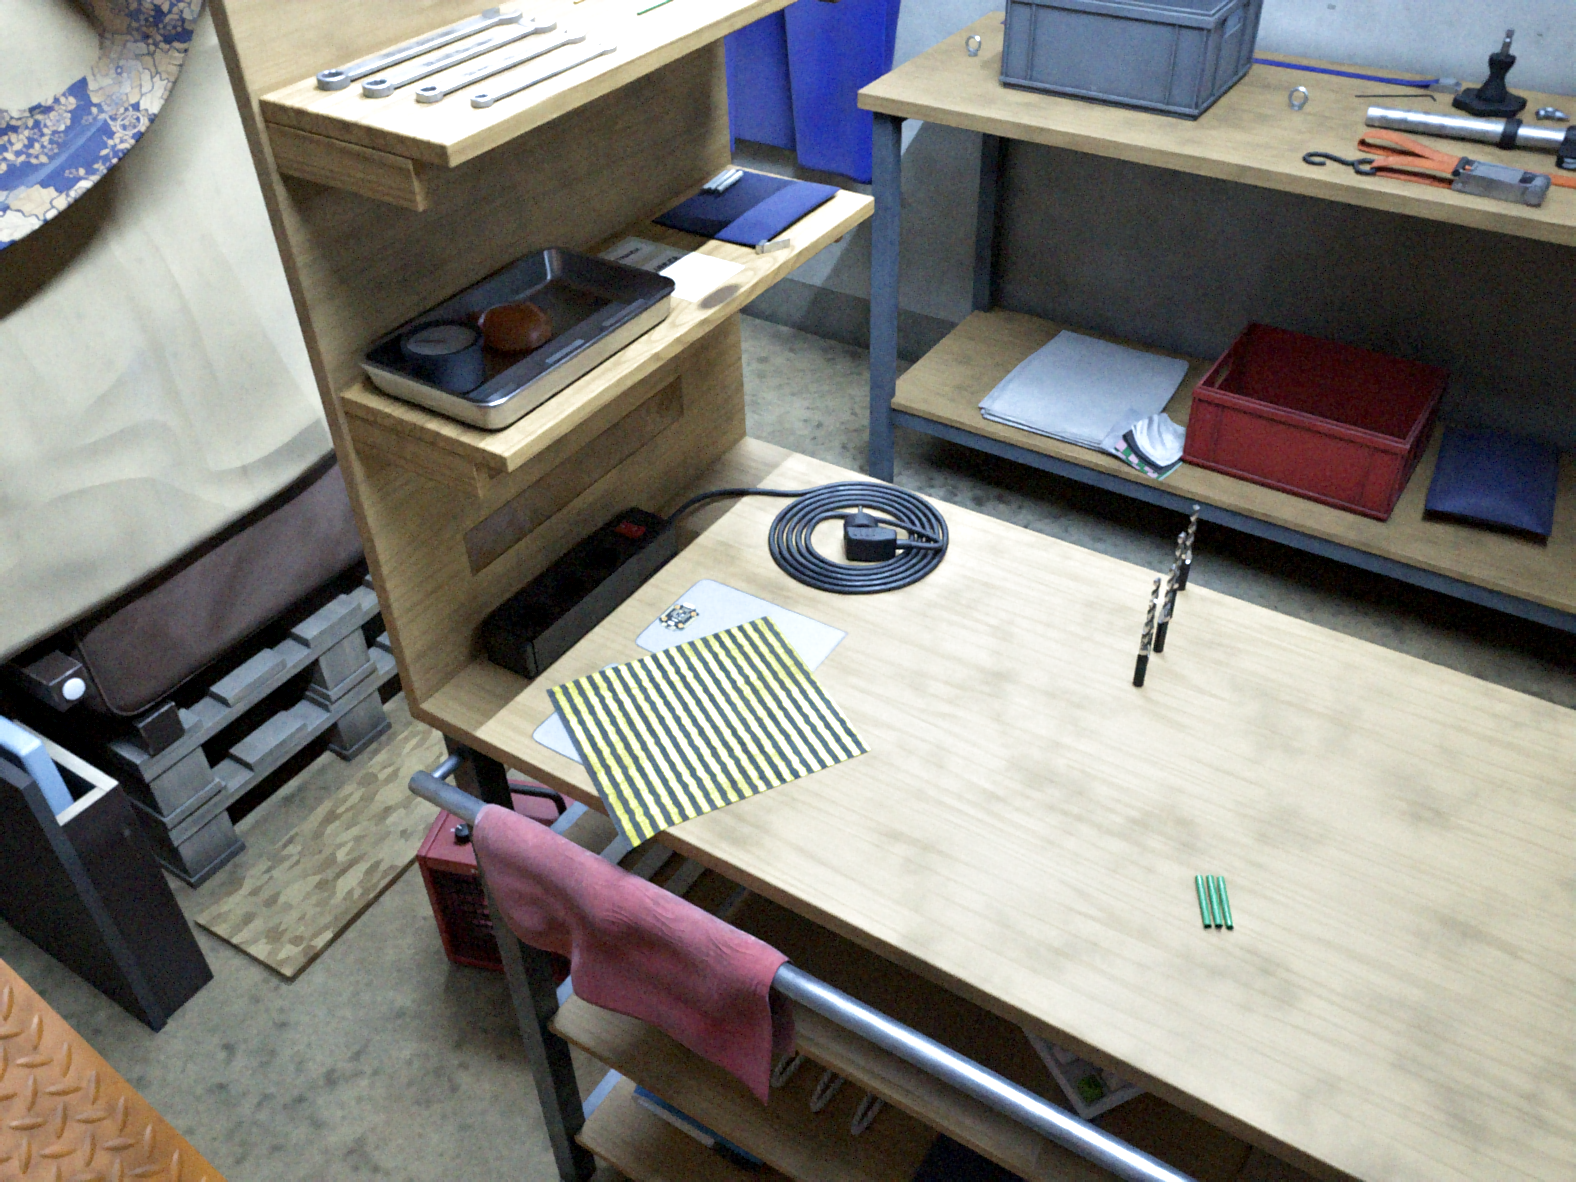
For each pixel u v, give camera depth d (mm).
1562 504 2448
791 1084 1442
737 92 3106
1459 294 2545
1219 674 1217
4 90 1475
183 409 1778
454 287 1080
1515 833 1067
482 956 1982
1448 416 2683
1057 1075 1165
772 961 1046
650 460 1397
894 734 1170
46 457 1623
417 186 841
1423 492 2488
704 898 1337
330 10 902
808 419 3153
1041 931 1006
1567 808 1085
